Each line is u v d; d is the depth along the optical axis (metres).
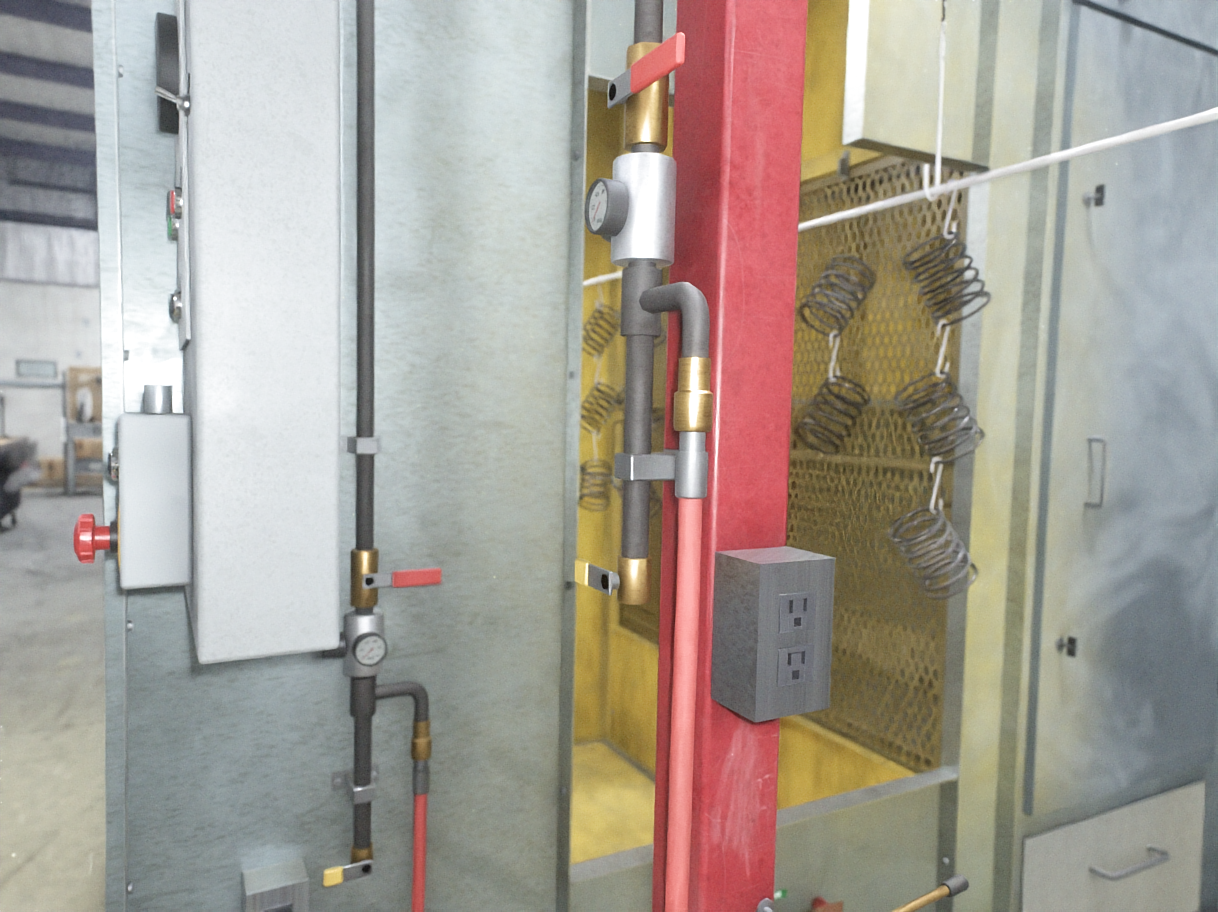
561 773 1.249
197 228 0.656
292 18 0.677
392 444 1.106
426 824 1.114
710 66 0.635
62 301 12.282
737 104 0.623
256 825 1.059
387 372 1.097
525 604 1.213
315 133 0.690
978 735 1.709
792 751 2.273
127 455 0.712
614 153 3.066
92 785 2.755
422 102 1.095
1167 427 1.909
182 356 0.984
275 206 0.680
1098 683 1.850
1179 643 1.990
